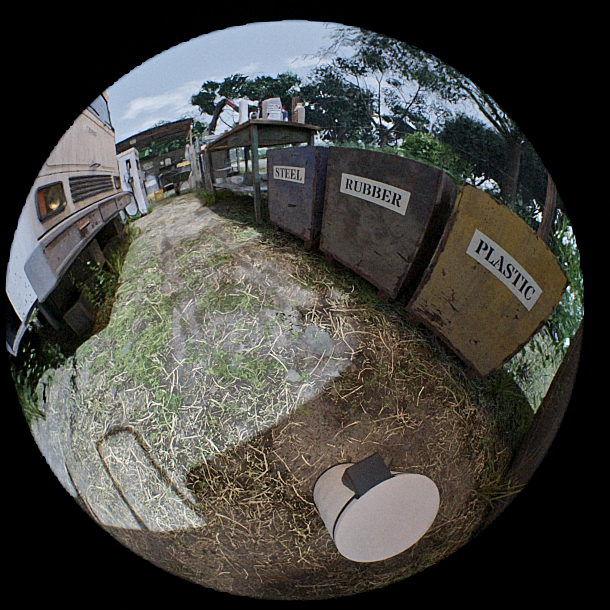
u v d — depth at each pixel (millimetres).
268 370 535
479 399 392
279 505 262
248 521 217
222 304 721
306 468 340
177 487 249
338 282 831
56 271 189
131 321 637
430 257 775
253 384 502
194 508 213
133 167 1513
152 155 4378
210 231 1275
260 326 650
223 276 852
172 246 1139
